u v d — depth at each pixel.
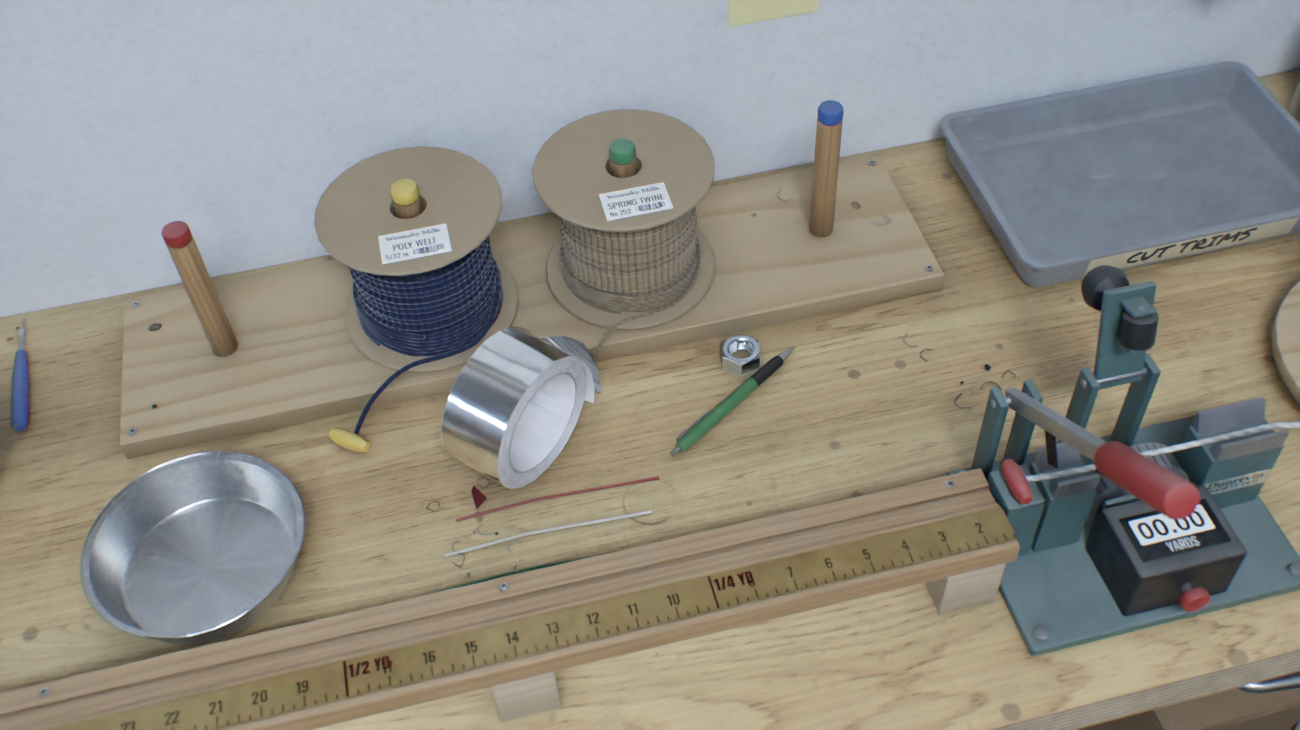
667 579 0.826
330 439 0.993
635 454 0.974
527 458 0.954
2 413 1.020
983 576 0.852
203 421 0.985
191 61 0.960
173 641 0.866
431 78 1.022
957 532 0.837
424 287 0.966
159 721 0.768
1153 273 1.081
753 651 0.865
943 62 1.138
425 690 0.781
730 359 1.013
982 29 1.122
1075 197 1.138
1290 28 1.211
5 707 0.778
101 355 1.057
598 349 1.020
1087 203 1.133
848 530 0.846
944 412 0.992
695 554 0.835
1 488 0.972
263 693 0.778
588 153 1.007
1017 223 1.119
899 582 0.826
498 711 0.826
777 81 1.108
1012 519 0.856
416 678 0.781
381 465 0.975
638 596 0.813
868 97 1.147
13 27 0.907
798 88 1.120
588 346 1.023
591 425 0.994
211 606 0.898
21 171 0.993
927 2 1.086
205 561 0.922
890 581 0.822
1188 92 1.204
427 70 1.015
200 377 1.014
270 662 0.796
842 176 1.145
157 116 0.987
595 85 1.065
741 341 1.028
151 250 1.078
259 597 0.901
